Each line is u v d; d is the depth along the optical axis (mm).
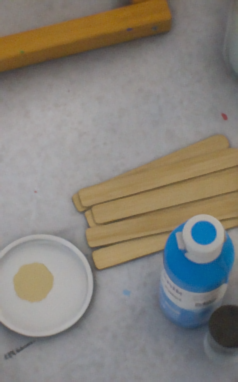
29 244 921
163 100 977
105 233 924
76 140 963
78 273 911
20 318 897
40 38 973
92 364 885
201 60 993
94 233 924
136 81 985
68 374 882
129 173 947
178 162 949
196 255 757
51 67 991
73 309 899
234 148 953
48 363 886
